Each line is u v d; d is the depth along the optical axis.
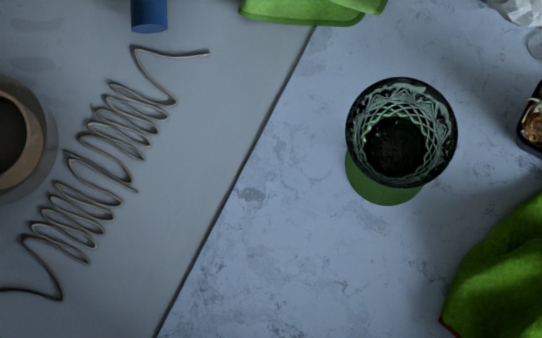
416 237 1.011
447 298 0.989
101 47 1.059
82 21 1.066
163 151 1.033
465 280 0.984
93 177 1.027
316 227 1.014
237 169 1.029
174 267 1.006
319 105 1.043
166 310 0.996
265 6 1.060
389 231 1.013
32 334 0.991
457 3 1.069
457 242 1.010
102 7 1.070
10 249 1.010
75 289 1.001
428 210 1.018
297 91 1.047
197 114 1.042
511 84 1.048
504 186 1.023
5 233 1.014
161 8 1.031
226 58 1.056
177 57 1.054
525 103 1.044
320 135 1.036
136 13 1.026
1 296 0.999
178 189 1.024
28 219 1.017
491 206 1.019
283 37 1.062
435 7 1.068
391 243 1.010
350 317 0.993
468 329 0.988
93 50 1.058
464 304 0.987
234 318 0.993
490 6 1.048
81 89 1.049
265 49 1.059
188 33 1.063
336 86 1.048
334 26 1.061
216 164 1.030
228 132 1.038
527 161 1.029
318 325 0.991
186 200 1.022
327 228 1.014
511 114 1.041
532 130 0.961
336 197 1.021
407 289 0.999
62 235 1.013
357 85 1.048
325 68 1.052
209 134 1.037
